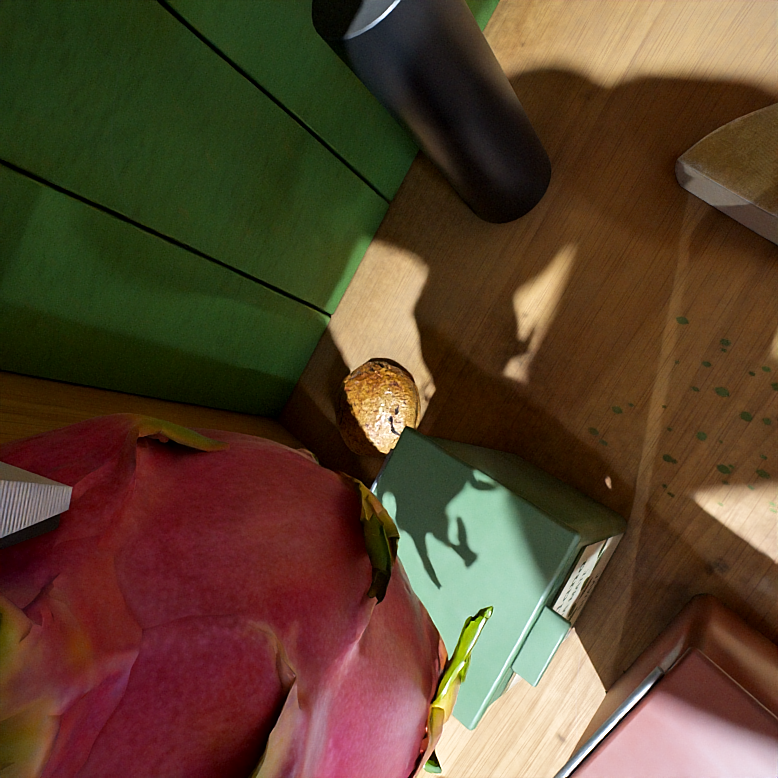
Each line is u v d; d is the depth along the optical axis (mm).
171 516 54
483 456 263
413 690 77
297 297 421
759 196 269
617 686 261
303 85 338
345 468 422
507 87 294
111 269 308
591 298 338
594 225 346
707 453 288
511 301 368
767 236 286
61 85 249
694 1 336
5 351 288
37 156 256
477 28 260
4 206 256
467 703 196
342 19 232
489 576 200
